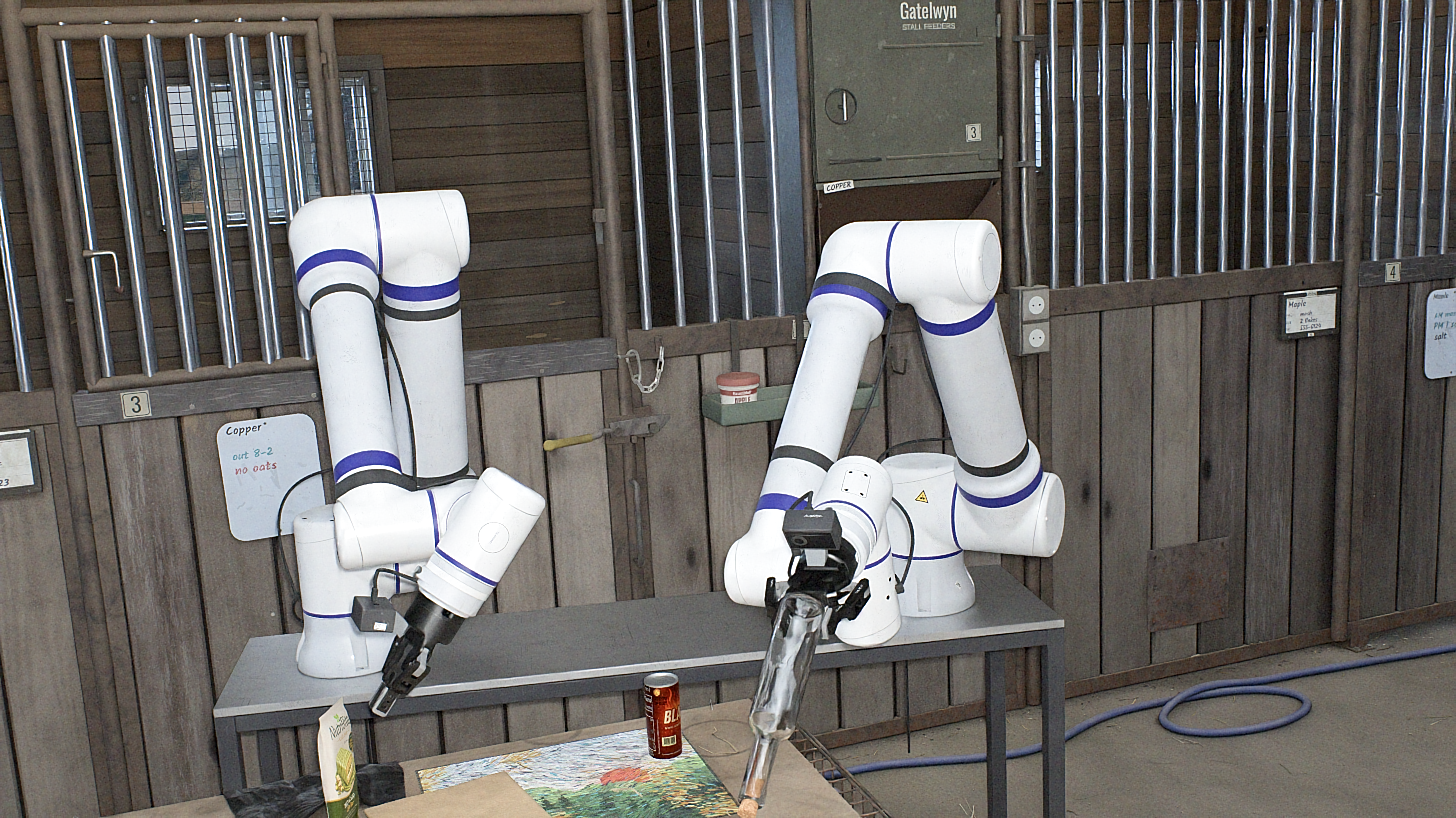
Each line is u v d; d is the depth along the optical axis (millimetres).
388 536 2011
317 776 2139
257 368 3164
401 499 2041
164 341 6509
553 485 3515
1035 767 3809
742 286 3683
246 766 3363
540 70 6905
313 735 3406
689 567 3746
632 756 2165
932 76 3757
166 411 3166
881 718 4028
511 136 6909
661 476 3677
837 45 3650
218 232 3091
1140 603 4283
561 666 2539
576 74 6969
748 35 5647
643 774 2102
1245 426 4317
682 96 6454
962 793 3684
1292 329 4304
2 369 6293
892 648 2602
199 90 3030
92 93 6241
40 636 3213
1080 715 4124
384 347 6858
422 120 6749
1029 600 2756
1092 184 8100
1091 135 8046
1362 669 4350
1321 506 4469
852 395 2212
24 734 3235
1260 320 4271
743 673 2565
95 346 3027
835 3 3629
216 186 3137
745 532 3785
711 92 6091
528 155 6951
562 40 6920
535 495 1963
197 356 3183
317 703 2452
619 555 3600
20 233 6231
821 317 2255
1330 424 4429
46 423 3141
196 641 3276
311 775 2146
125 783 3268
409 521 2022
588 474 3542
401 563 2553
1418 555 4569
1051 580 4151
